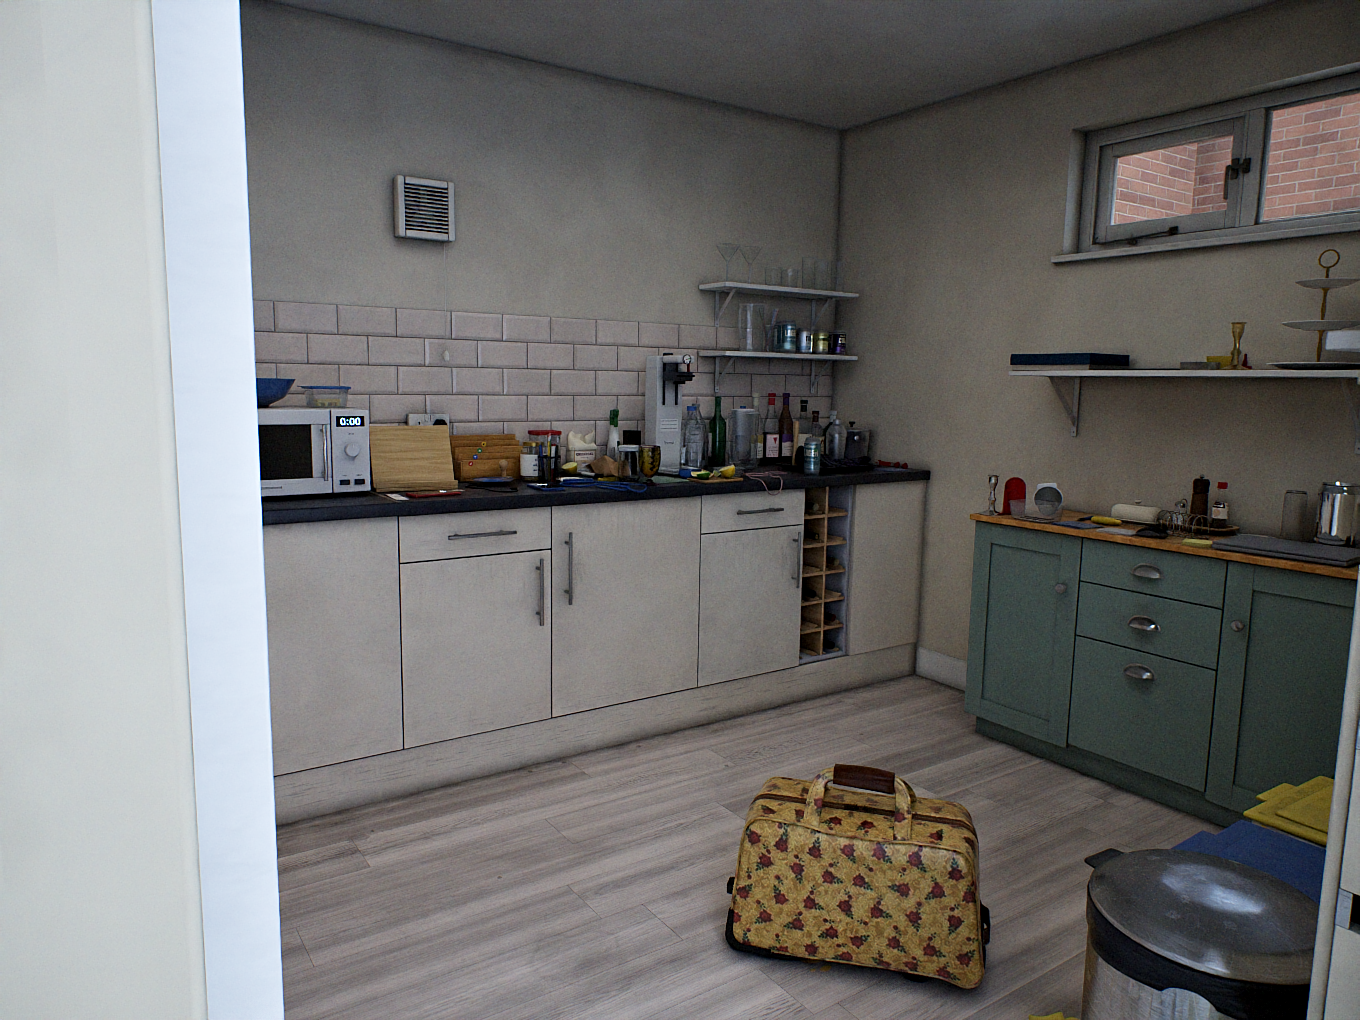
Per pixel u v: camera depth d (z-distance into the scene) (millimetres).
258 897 301
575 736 3172
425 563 2790
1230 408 2971
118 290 68
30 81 64
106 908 72
